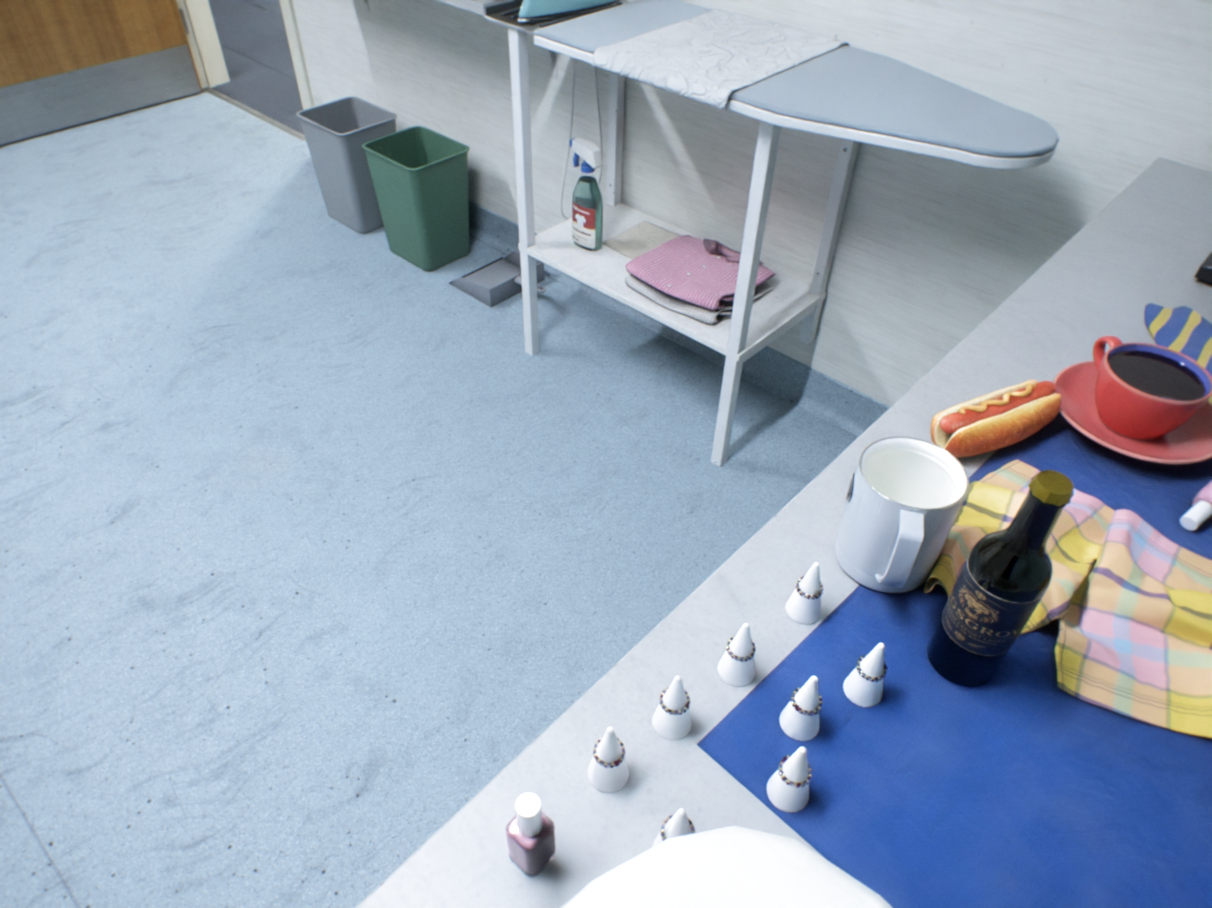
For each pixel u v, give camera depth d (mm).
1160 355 882
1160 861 564
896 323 1978
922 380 950
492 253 2842
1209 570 749
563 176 2340
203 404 2228
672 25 1762
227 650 1674
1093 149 1521
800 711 607
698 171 2153
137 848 1391
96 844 1394
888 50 1681
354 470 2058
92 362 2351
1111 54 1432
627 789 593
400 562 1849
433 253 2705
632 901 387
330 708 1586
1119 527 763
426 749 1530
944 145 1361
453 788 1478
